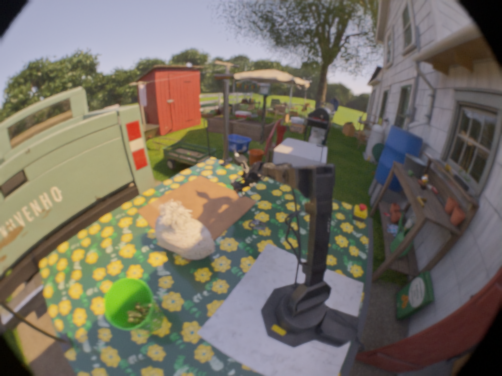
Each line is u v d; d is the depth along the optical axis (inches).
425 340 7.95
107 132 29.61
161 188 36.87
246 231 27.31
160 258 21.58
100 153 29.71
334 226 28.26
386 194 74.14
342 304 15.66
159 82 153.50
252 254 23.47
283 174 12.93
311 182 10.89
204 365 10.30
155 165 117.23
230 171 44.80
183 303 16.43
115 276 17.50
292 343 12.19
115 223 26.15
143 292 14.35
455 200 24.32
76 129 22.54
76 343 6.92
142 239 24.07
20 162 11.87
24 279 10.98
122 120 32.00
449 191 29.04
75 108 60.92
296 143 63.56
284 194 36.65
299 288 12.43
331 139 203.59
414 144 54.01
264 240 25.77
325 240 11.50
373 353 17.66
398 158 62.82
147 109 179.60
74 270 15.81
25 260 13.10
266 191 37.42
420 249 41.50
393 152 64.88
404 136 56.74
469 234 15.79
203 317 15.24
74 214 27.99
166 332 12.91
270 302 16.66
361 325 12.84
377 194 77.61
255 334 13.58
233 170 45.34
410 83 67.78
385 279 43.61
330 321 12.60
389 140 67.10
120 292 12.63
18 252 11.10
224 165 46.81
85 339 8.17
